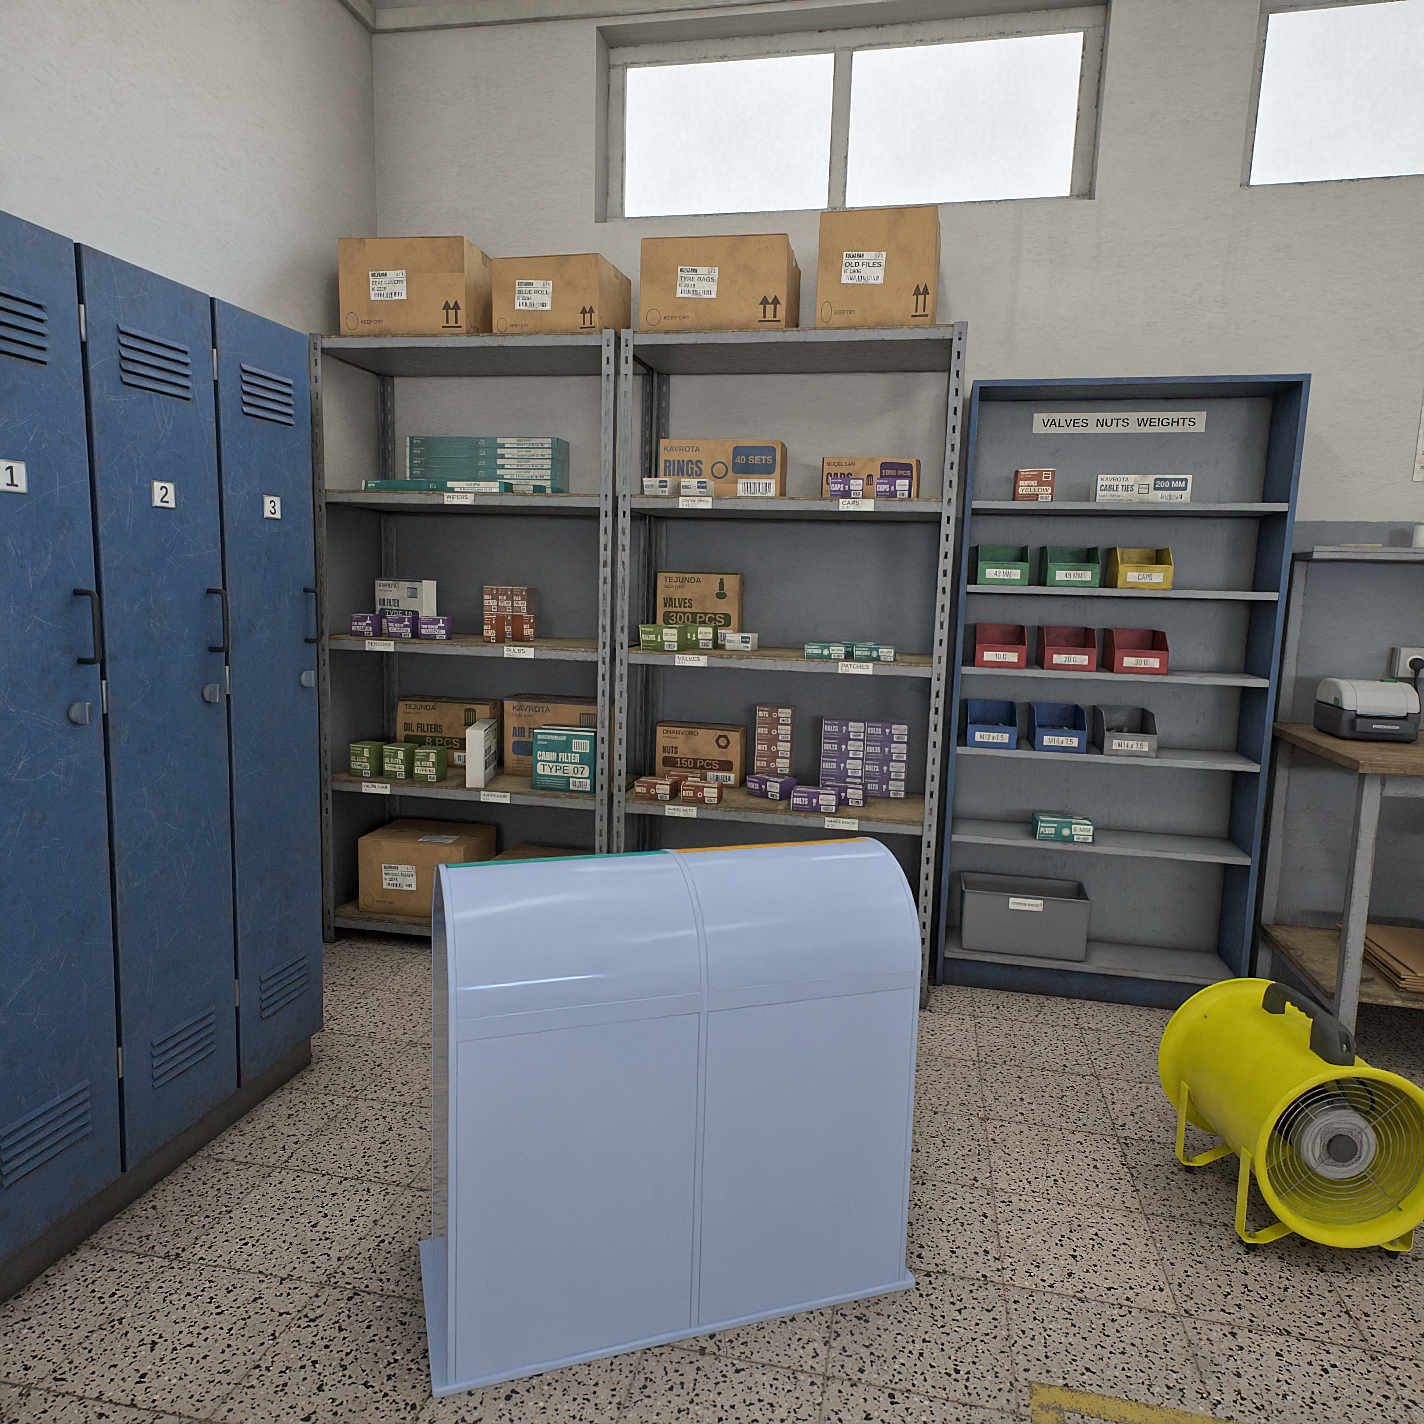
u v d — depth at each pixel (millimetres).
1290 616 3158
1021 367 3268
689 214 3548
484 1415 1592
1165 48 3082
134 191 2575
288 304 3181
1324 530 3151
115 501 1883
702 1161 1725
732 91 3495
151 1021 2048
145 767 1989
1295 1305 1898
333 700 3529
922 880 3071
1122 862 3373
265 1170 2206
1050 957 3233
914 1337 1777
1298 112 3169
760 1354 1727
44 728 1761
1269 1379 1721
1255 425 3135
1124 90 3117
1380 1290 1950
